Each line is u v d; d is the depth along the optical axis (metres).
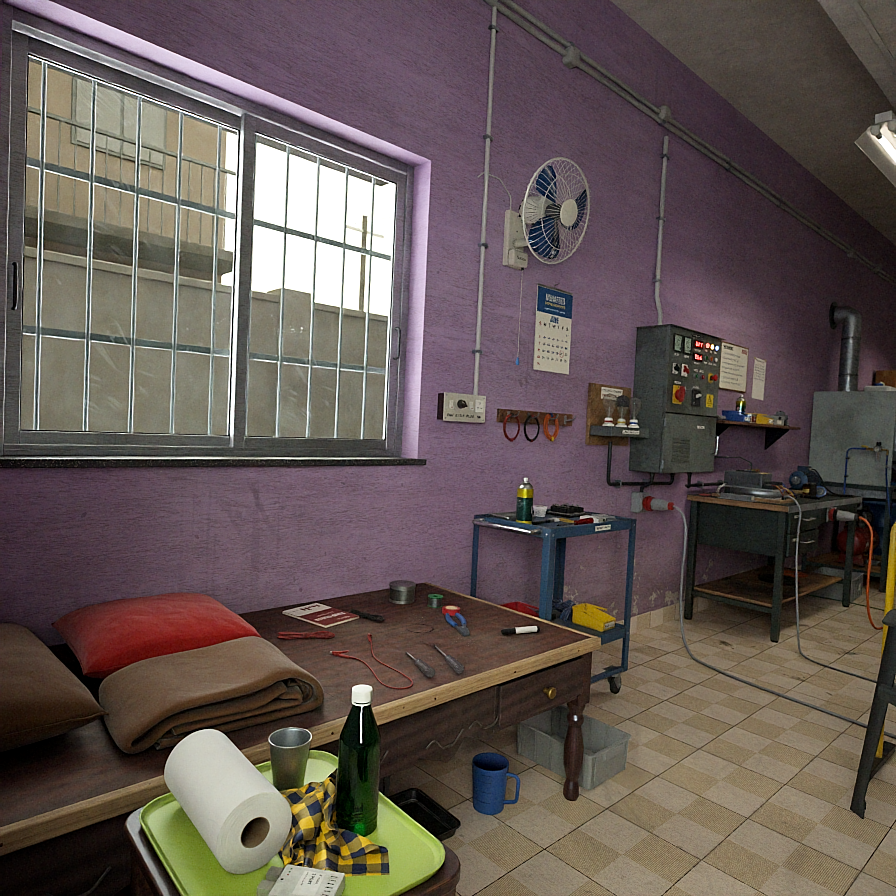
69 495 1.763
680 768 2.278
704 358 3.771
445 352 2.666
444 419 2.623
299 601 2.271
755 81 3.958
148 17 1.824
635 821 1.953
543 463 3.145
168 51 1.870
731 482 4.063
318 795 1.024
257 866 0.916
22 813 1.022
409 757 1.554
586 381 3.343
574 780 2.044
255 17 2.034
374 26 2.336
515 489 3.017
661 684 3.042
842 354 5.726
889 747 2.449
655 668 3.248
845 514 4.146
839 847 1.874
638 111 3.515
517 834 1.863
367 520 2.449
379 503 2.483
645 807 2.029
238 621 1.701
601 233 3.353
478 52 2.689
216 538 2.052
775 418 4.654
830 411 5.479
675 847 1.838
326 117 2.231
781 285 4.986
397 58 2.413
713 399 3.881
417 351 2.602
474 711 1.700
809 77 3.886
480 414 2.763
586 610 2.996
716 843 1.865
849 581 4.646
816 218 5.399
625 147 3.453
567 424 3.227
